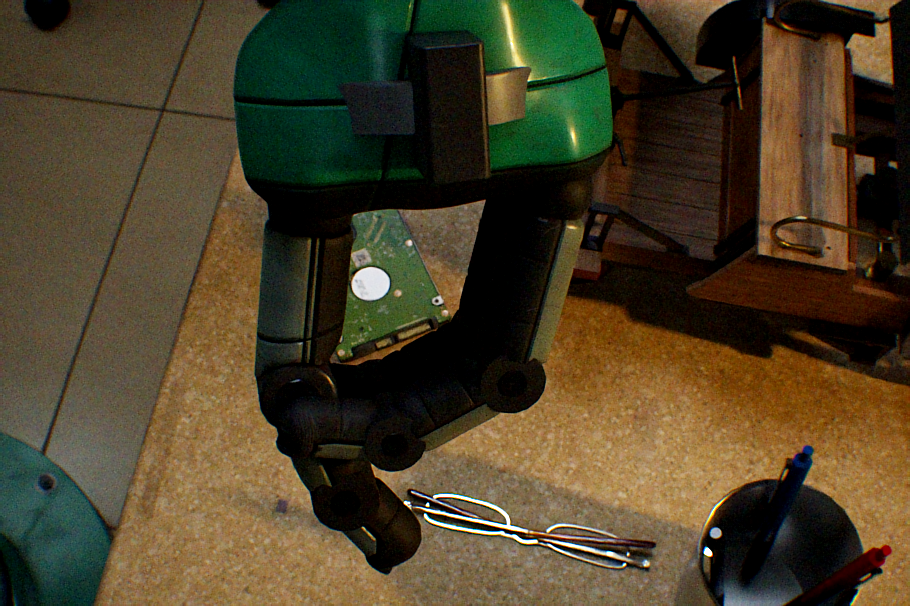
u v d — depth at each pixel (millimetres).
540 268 324
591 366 755
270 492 720
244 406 744
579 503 717
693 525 710
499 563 701
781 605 686
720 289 680
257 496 719
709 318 769
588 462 728
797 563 682
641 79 730
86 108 1802
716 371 753
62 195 1735
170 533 709
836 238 644
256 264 788
